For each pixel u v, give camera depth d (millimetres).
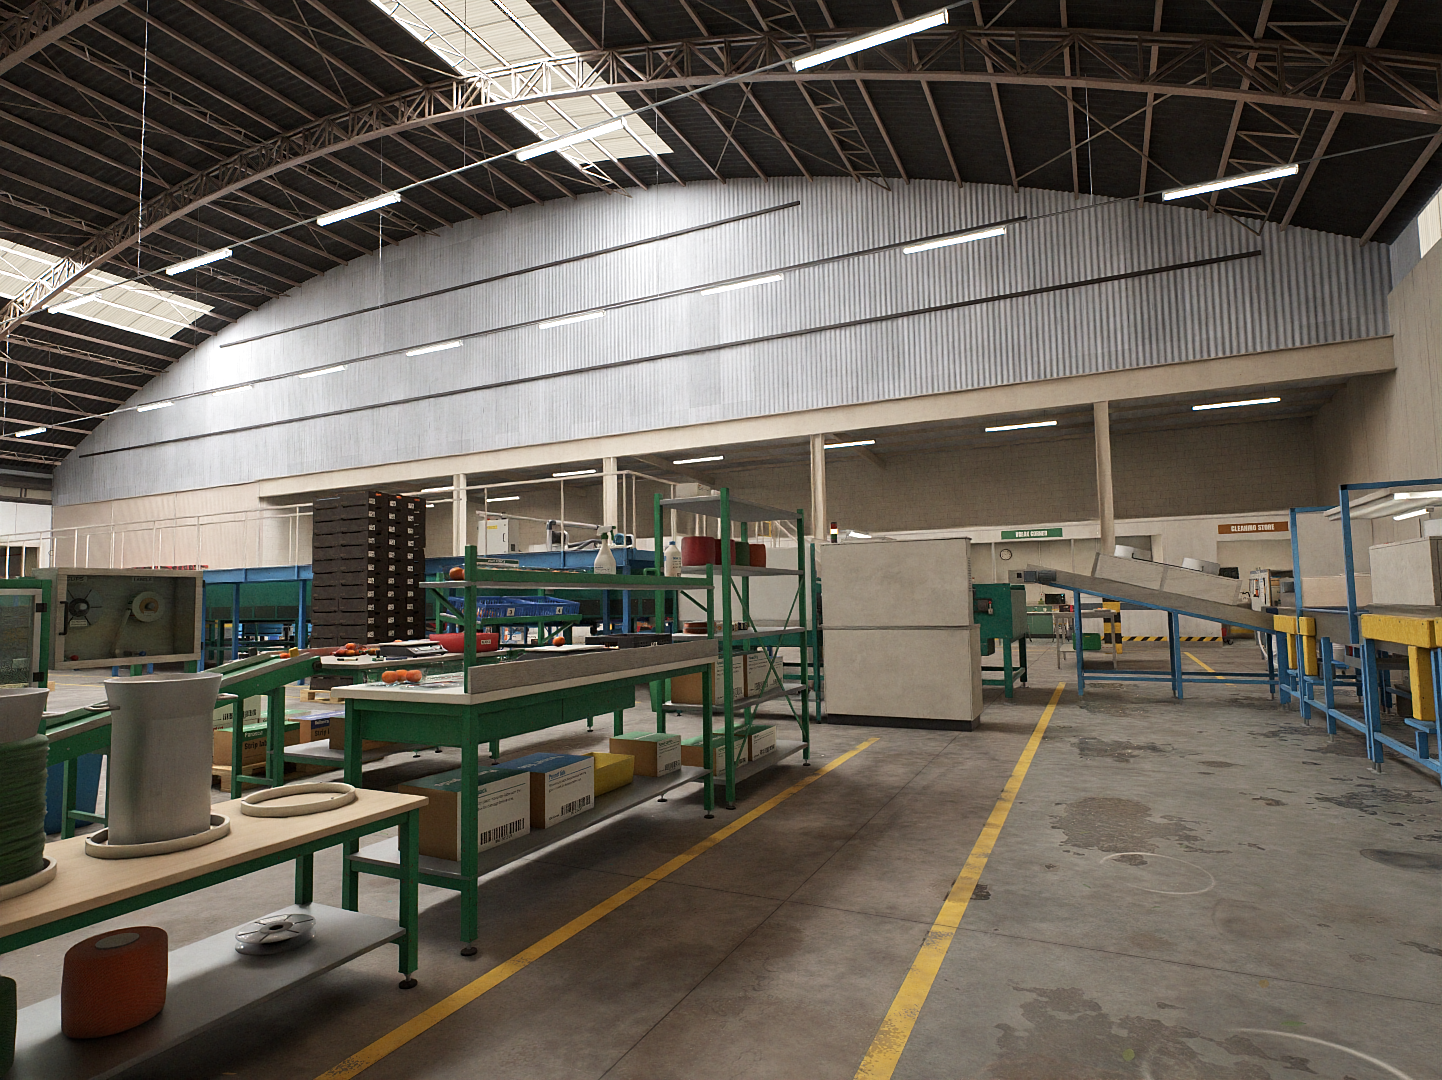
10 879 1691
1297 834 3788
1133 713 7697
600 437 21111
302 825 2193
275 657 4946
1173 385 15303
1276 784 4774
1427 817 4031
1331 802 4348
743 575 5600
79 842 2069
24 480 32510
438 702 2716
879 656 7179
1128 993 2310
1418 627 4156
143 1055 1767
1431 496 5285
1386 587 4772
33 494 32778
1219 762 5417
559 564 9903
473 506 31088
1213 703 8291
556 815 3262
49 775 4152
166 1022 1899
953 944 2656
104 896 1688
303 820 2245
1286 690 7437
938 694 6933
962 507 22928
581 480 27722
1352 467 16442
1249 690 9326
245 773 5124
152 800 1988
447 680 3160
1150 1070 1936
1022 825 4015
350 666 4731
